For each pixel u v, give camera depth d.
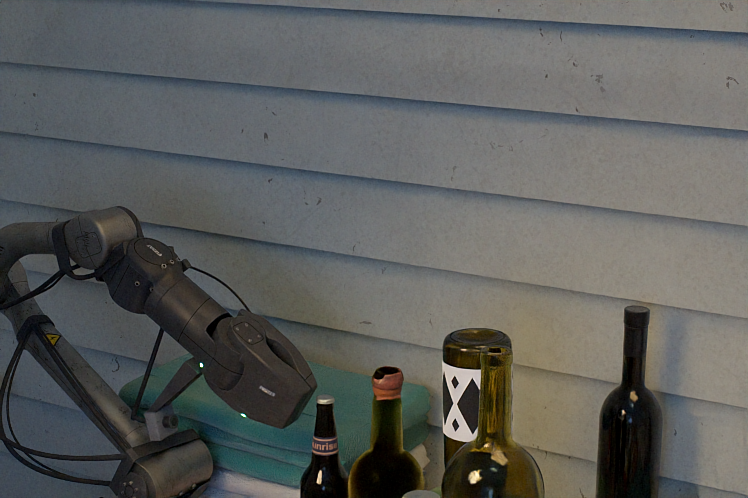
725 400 1.690
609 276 1.736
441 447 1.926
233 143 1.995
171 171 2.070
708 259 1.668
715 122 1.623
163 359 2.152
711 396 1.698
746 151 1.618
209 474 1.746
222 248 2.052
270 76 1.936
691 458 1.731
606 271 1.737
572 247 1.756
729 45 1.602
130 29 2.052
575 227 1.750
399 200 1.876
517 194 1.776
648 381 1.738
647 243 1.704
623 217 1.716
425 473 1.898
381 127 1.865
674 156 1.663
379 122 1.866
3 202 2.270
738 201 1.631
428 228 1.859
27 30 2.157
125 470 1.673
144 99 2.067
